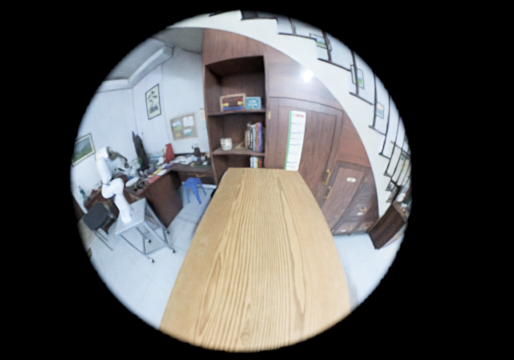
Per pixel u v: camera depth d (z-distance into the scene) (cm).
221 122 88.3
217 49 35.0
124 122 135.9
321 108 45.3
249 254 26.7
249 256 26.2
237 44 31.8
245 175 65.9
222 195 50.4
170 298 13.0
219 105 78.4
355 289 33.4
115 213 117.3
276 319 10.1
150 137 185.9
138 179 120.0
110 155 46.6
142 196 95.2
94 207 52.9
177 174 222.3
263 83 65.9
